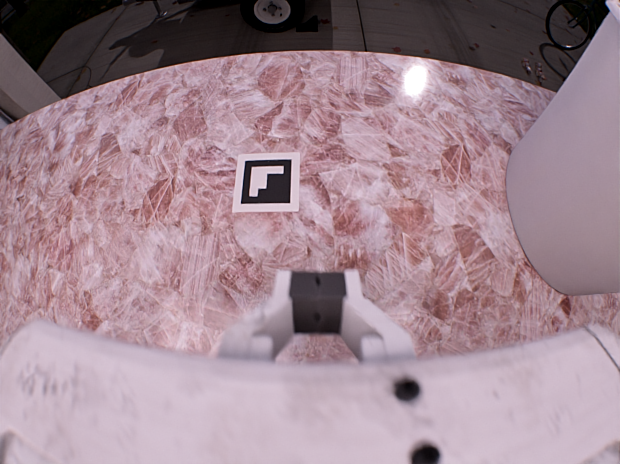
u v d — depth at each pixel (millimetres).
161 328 295
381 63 389
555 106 209
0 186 378
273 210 328
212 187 340
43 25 2366
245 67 396
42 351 50
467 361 54
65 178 362
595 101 135
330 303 89
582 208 181
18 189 368
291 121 361
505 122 356
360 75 382
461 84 376
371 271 305
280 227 322
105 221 335
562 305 277
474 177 331
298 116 363
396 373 54
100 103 402
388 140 348
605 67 110
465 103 365
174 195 339
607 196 146
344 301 87
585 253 194
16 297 309
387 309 293
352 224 320
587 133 154
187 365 55
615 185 133
